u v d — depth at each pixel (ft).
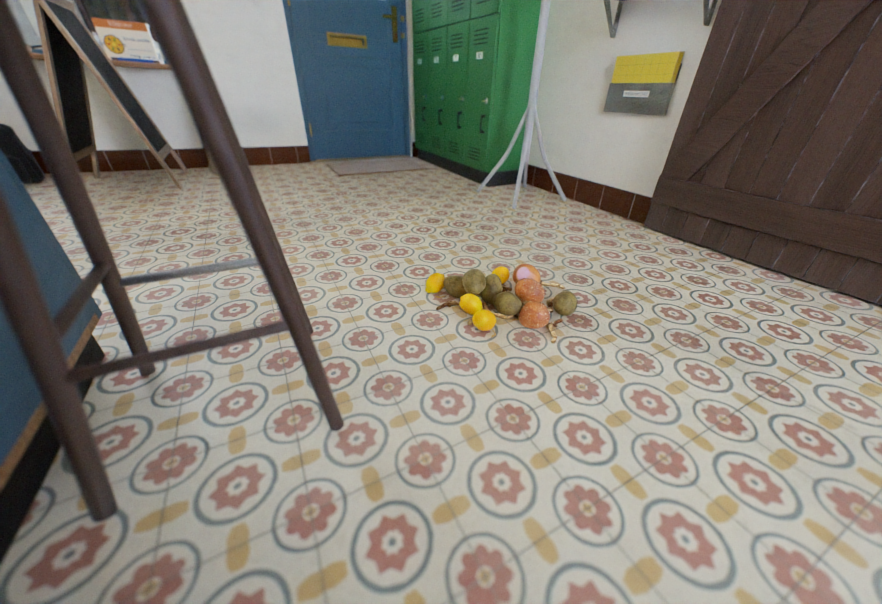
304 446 2.153
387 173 8.980
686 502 1.925
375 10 9.138
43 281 2.223
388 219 5.876
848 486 2.048
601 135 6.387
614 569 1.647
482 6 6.716
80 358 2.503
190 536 1.725
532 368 2.808
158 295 3.609
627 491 1.964
